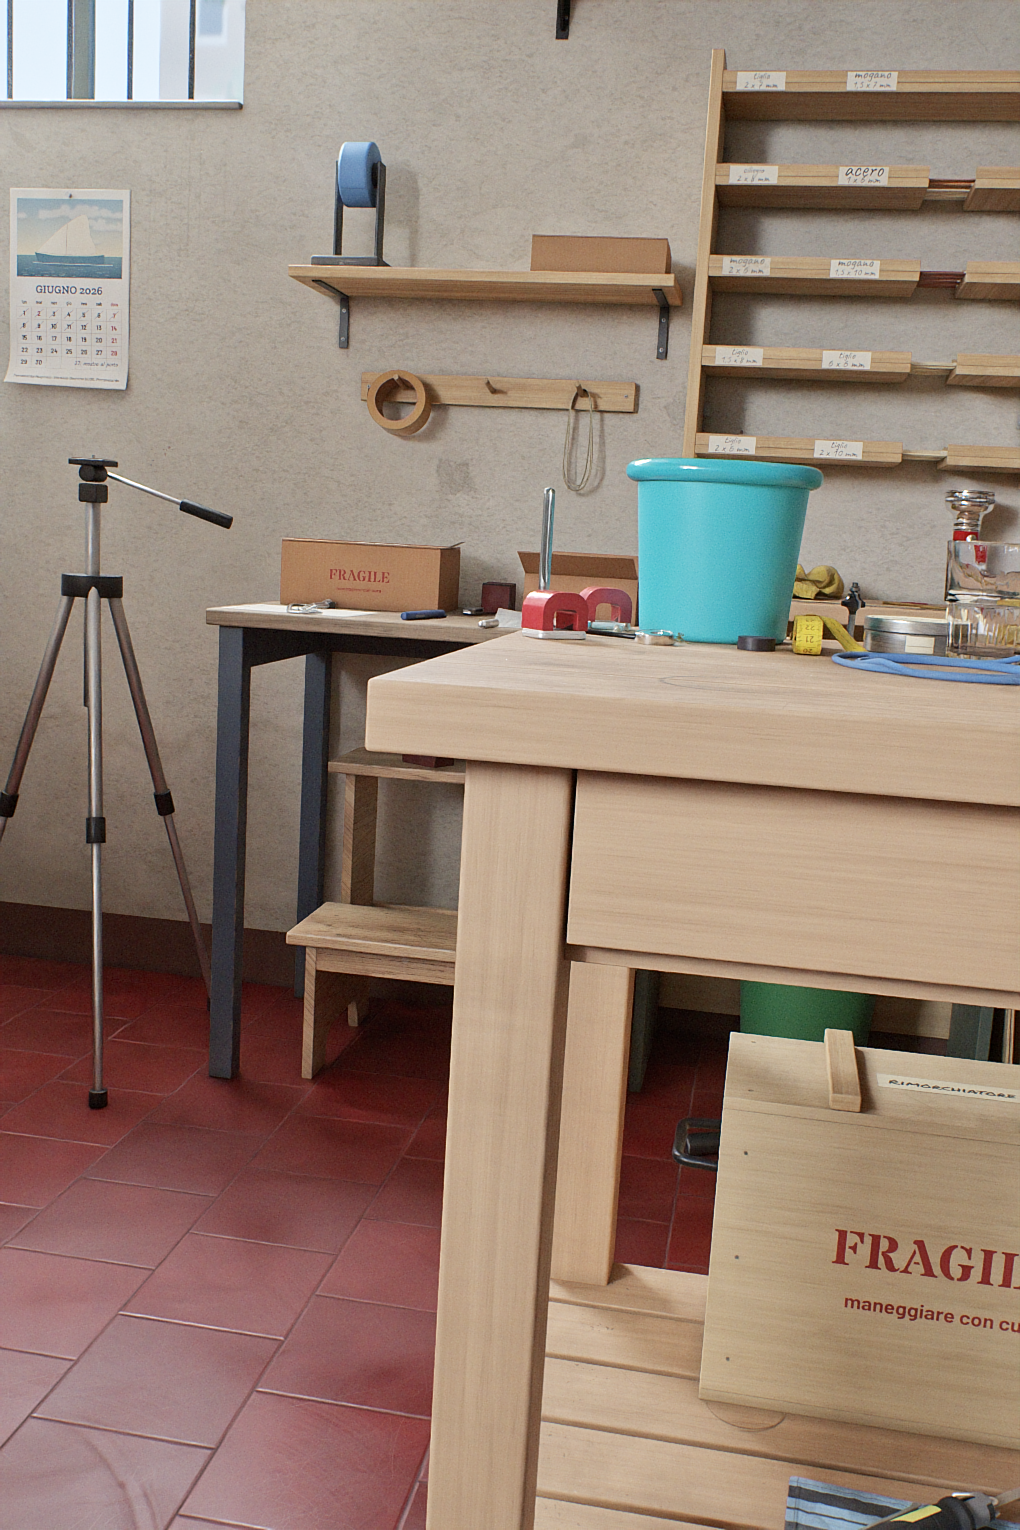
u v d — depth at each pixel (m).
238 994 2.343
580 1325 1.302
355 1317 1.663
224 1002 2.326
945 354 2.428
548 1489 1.077
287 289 2.619
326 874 2.773
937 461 2.449
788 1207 1.162
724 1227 1.174
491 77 2.499
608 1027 1.335
